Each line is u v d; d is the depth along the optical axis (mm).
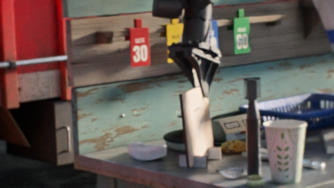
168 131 2373
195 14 2074
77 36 2179
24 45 4809
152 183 2023
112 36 2165
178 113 2389
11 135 4958
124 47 2266
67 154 4993
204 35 2073
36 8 4835
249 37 2522
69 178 5698
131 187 2153
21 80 4813
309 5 2599
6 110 4801
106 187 2214
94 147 2235
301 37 2647
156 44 2326
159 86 2343
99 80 2228
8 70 4705
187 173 1983
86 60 2200
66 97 4936
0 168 6034
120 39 2256
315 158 2082
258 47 2546
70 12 2162
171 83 2366
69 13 2160
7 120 4871
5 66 4661
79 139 2207
